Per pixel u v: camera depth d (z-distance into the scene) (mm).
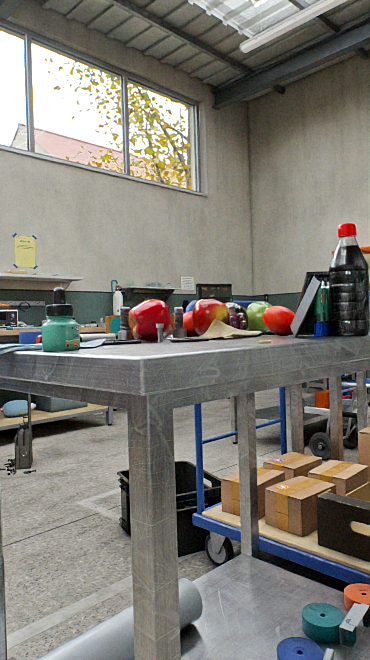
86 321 5024
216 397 647
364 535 1388
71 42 4968
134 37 5328
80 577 1754
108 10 4824
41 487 2755
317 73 6204
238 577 1327
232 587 1278
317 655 959
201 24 5147
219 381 580
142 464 563
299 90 6392
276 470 1858
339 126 6011
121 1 4638
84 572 1789
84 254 5024
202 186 6416
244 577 1326
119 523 2183
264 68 5867
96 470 3046
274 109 6672
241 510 1469
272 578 1317
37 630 1454
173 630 574
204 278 6282
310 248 6332
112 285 5136
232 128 6741
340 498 1466
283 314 980
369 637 1061
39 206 4682
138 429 566
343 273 861
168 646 568
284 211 6597
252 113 6933
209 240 6364
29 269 4596
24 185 4579
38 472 3042
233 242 6705
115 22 5067
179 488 2322
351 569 1369
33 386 757
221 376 582
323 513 1477
